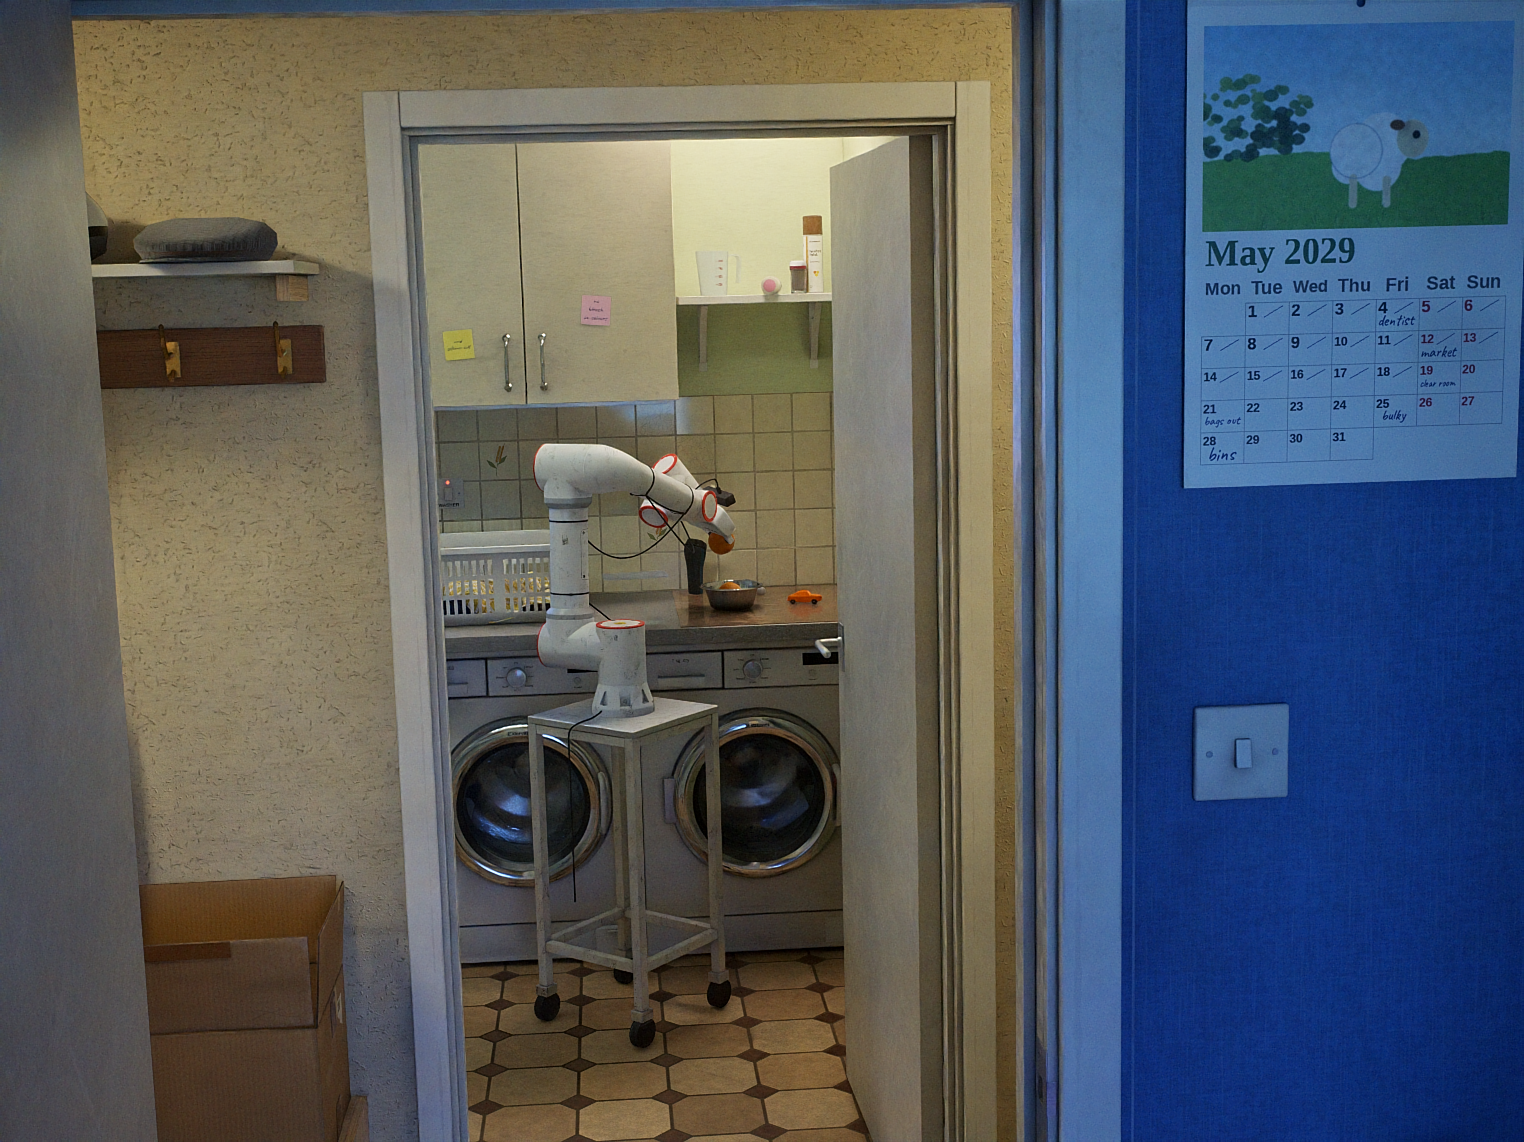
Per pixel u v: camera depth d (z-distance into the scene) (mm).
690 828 4860
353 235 2927
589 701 4609
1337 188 1621
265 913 3053
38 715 1334
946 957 3203
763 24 2929
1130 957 1714
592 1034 4482
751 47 2933
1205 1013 1728
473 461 5277
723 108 2929
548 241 4891
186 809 3038
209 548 2980
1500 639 1698
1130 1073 1731
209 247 2640
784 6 1613
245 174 2901
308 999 2786
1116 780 1673
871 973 3792
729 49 2931
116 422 2940
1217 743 1682
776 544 5380
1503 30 1613
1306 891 1718
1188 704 1683
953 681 3109
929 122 2972
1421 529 1677
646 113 2921
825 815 4887
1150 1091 1735
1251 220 1619
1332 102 1610
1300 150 1614
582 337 4934
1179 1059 1733
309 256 2927
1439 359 1649
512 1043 4441
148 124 2879
